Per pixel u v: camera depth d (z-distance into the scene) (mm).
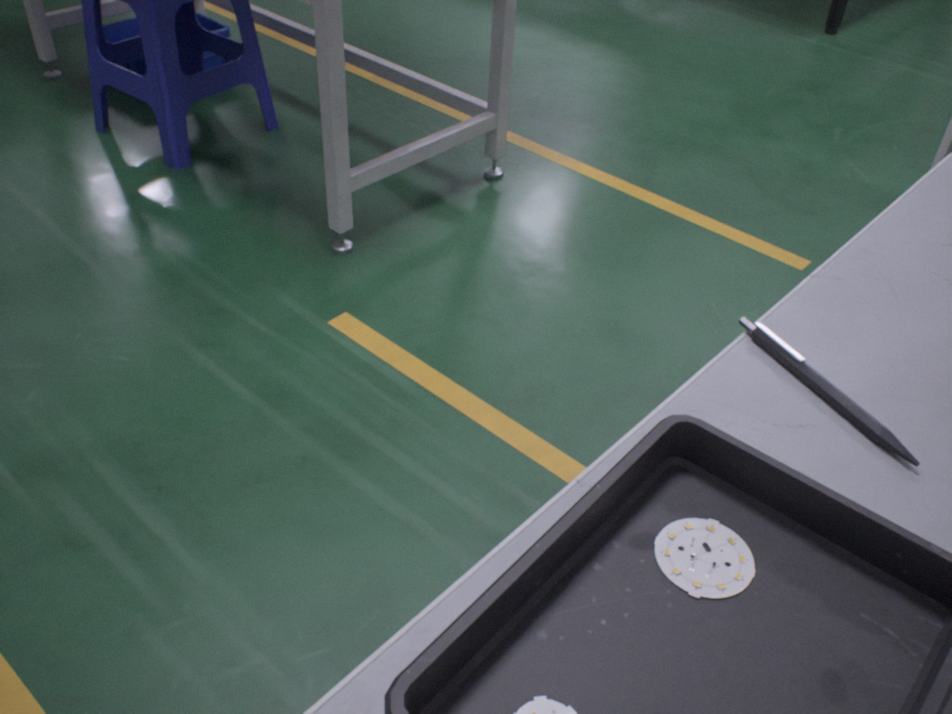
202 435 1524
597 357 1739
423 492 1446
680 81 2855
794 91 2834
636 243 2075
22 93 2556
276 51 2894
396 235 2053
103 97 2374
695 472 461
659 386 1680
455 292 1887
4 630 1217
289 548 1347
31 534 1345
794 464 482
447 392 1638
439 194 2211
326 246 2003
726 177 2354
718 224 2160
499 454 1521
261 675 1183
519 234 2082
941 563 391
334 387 1635
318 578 1307
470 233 2075
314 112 2548
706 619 393
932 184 747
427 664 338
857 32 3305
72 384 1608
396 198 2186
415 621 395
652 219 2164
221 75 2251
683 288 1939
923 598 405
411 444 1530
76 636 1215
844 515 414
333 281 1898
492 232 2083
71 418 1541
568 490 460
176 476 1448
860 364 553
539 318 1829
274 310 1809
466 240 2050
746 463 438
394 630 1245
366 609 1269
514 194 2229
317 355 1704
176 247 1972
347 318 1799
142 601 1263
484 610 358
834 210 2241
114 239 1985
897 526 403
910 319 593
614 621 390
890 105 2782
